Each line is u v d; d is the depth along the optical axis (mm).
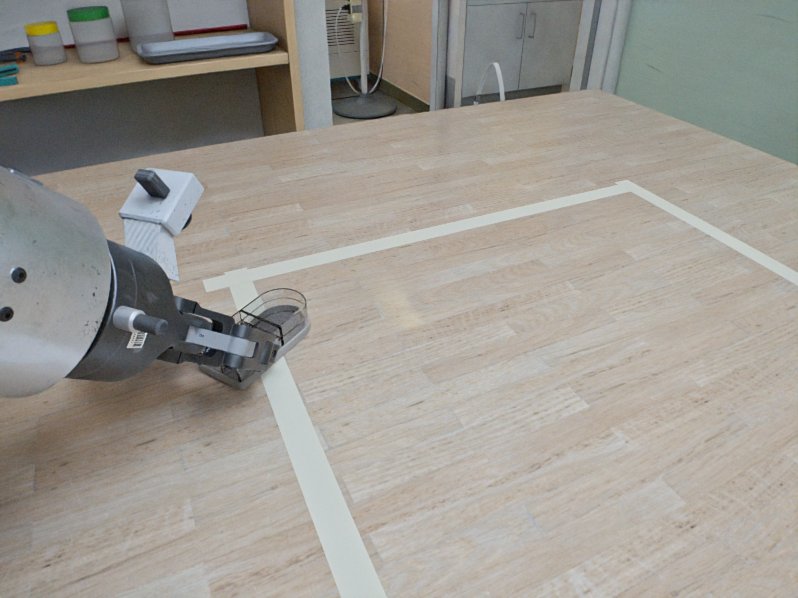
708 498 330
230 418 385
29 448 361
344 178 718
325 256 560
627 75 1848
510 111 952
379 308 489
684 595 282
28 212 208
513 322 473
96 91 1235
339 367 428
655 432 374
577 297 503
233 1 1259
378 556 303
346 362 432
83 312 228
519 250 570
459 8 2729
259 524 319
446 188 693
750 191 693
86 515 321
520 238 590
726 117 1563
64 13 1129
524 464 353
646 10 1709
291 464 354
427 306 492
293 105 1117
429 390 408
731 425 378
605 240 587
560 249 572
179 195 312
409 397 402
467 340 454
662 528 315
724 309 487
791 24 1331
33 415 385
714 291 510
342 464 354
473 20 2979
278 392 406
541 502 330
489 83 3234
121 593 284
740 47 1468
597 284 520
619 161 769
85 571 293
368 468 351
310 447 364
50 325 215
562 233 600
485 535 313
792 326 467
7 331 200
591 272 537
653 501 330
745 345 447
